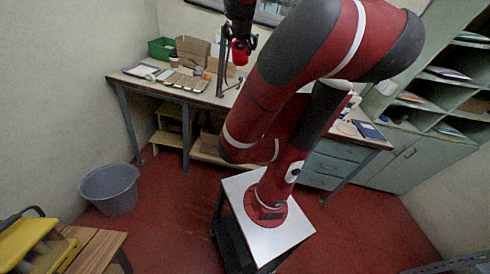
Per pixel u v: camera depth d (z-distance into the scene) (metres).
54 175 0.968
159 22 1.484
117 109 1.252
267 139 0.518
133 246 1.127
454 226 1.524
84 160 1.107
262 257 0.634
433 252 1.572
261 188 0.679
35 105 0.813
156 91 1.058
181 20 1.454
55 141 0.923
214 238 1.198
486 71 1.214
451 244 1.523
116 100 1.223
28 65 0.765
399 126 1.444
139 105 1.481
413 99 1.329
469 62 1.304
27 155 0.838
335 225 1.526
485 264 1.073
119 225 1.195
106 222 1.196
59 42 0.843
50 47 0.816
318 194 1.734
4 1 0.687
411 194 1.844
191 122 1.565
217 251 1.190
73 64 0.913
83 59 0.952
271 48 0.256
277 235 0.701
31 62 0.771
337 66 0.245
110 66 1.115
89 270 0.703
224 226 1.064
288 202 0.824
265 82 0.280
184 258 1.129
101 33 1.018
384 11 0.243
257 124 0.357
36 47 0.776
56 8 0.814
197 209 1.365
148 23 1.371
